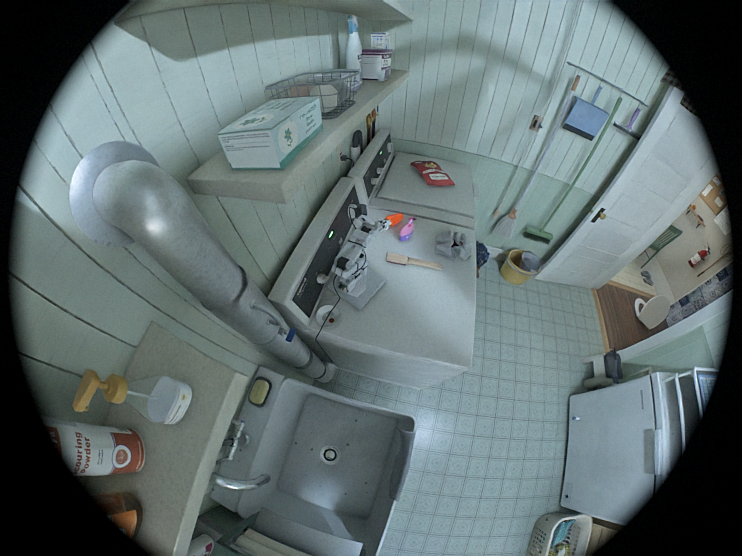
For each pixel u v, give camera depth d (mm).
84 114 120
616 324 1616
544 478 969
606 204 1099
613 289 1867
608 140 881
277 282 686
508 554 666
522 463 1070
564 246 1531
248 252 591
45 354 114
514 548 686
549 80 805
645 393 637
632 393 727
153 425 212
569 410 1236
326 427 870
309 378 1372
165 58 189
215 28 235
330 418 895
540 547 628
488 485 1015
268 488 634
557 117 950
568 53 635
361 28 766
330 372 1298
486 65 886
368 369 1170
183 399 227
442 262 943
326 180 981
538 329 1665
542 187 1366
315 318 798
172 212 217
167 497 153
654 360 882
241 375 288
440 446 1211
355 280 800
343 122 436
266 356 794
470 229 1061
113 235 218
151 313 315
